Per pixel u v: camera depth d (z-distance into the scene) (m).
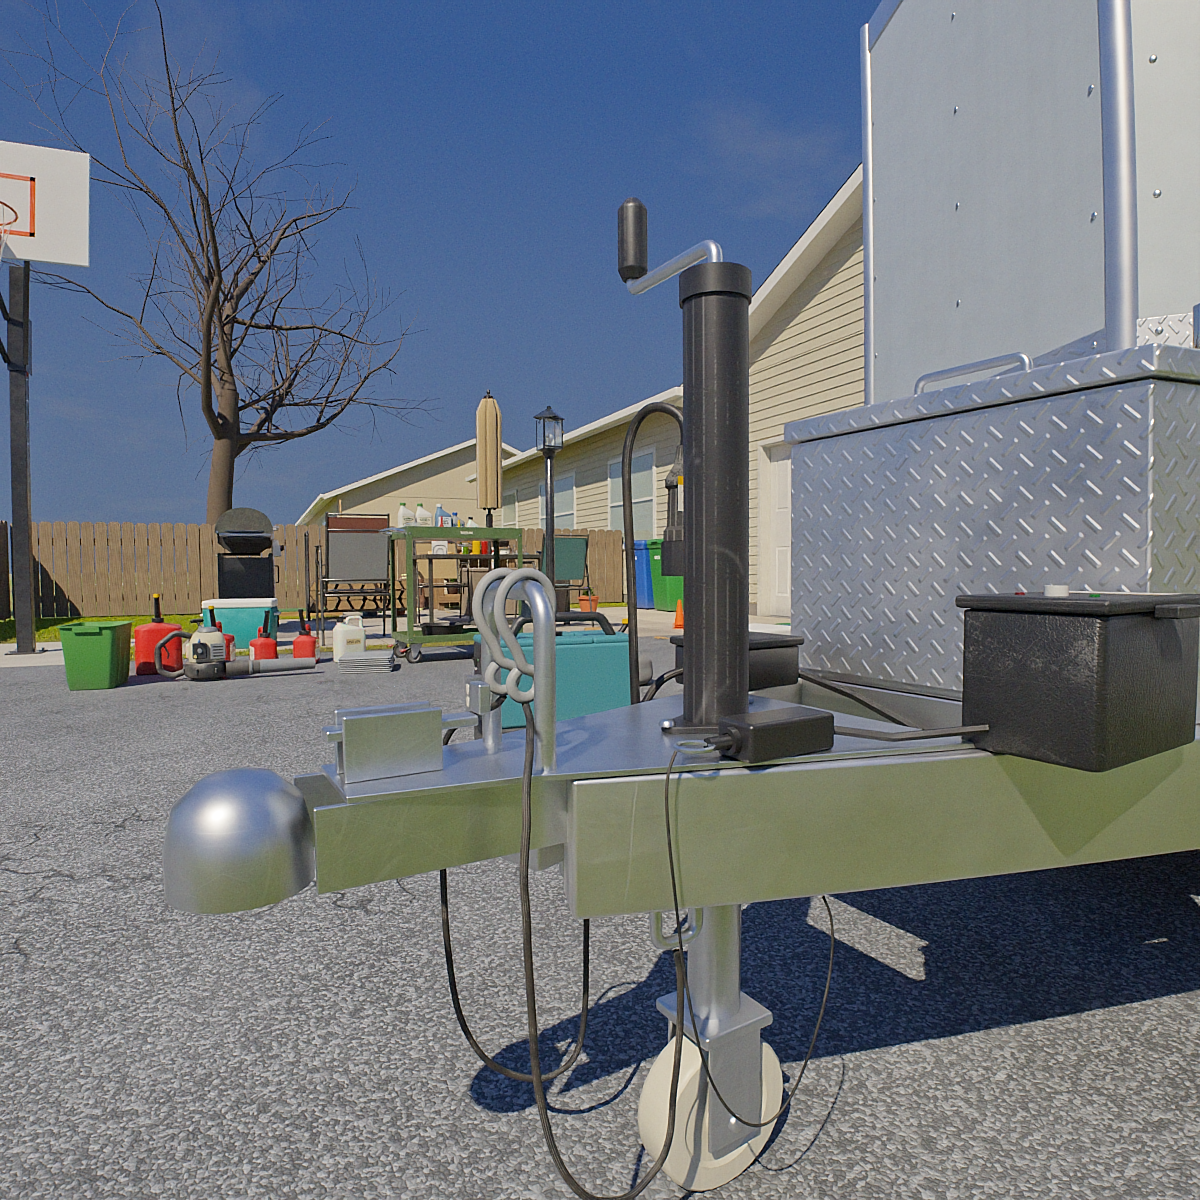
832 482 0.968
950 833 0.592
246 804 0.453
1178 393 0.655
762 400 8.739
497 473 7.679
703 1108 0.673
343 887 0.474
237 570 6.785
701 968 0.677
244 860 0.442
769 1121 0.567
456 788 0.502
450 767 0.544
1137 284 1.045
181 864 0.439
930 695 0.853
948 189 1.517
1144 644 0.551
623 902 0.543
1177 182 1.012
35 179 4.558
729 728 0.556
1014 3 1.267
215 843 0.439
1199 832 0.643
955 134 1.481
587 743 0.618
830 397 7.692
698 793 0.550
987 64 1.359
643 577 10.264
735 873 0.558
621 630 2.989
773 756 0.555
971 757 0.593
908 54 1.662
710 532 0.651
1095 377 0.679
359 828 0.478
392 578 4.937
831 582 0.975
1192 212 1.005
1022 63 1.255
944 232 1.539
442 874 0.642
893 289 1.779
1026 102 1.250
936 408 0.825
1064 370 0.703
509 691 0.553
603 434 12.712
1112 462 0.677
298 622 8.153
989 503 0.784
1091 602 0.522
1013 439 0.758
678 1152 0.655
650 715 0.733
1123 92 1.034
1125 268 1.047
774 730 0.554
